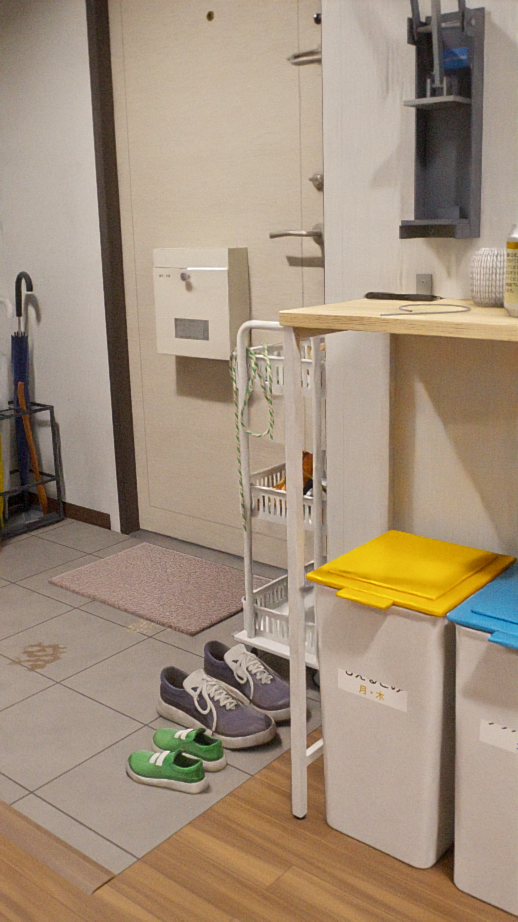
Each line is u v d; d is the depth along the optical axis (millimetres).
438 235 1472
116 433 2970
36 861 1474
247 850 1492
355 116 1526
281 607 2250
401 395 1592
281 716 1857
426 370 1548
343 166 1564
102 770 1727
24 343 3089
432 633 1301
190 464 2858
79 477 3160
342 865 1449
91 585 2604
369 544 1546
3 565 2805
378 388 1620
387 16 1445
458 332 1158
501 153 1376
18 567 2786
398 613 1330
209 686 1855
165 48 2546
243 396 1942
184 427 2839
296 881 1416
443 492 1580
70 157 2826
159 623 2356
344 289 1620
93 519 3155
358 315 1254
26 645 2260
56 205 2921
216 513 2831
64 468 3206
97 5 2618
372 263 1570
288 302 2465
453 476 1560
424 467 1594
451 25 1326
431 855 1425
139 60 2620
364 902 1365
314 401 1817
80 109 2749
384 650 1365
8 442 3124
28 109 2908
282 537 2672
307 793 1640
